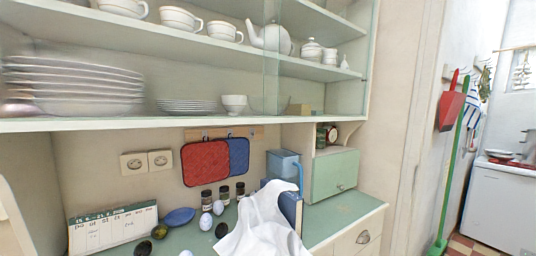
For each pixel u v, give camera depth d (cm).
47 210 44.5
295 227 54.2
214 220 66.0
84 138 51.7
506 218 154.0
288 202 55.8
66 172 50.6
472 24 108.4
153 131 61.0
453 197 154.9
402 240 84.6
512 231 151.7
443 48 73.2
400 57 80.8
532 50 174.5
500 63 185.7
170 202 67.3
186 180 65.7
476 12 109.8
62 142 49.4
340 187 81.9
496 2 140.8
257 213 64.7
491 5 131.6
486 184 162.5
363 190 100.6
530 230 144.0
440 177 117.4
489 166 160.0
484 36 133.1
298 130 80.6
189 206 71.5
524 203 145.6
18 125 27.9
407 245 85.2
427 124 75.7
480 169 165.0
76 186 52.2
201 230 60.5
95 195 54.9
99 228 51.0
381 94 88.9
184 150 64.0
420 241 111.4
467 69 117.4
